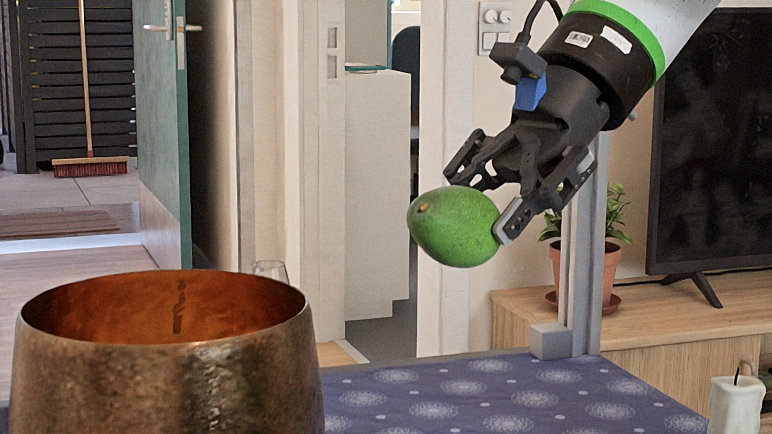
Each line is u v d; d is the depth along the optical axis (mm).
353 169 4117
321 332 3955
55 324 1003
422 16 2654
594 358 1466
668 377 2400
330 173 3874
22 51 7138
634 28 1042
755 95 2582
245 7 4028
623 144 2759
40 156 7305
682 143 2541
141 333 1066
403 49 5172
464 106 2584
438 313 2678
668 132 2524
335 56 3821
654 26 1050
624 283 2734
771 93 2595
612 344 2327
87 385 842
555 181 977
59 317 1006
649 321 2454
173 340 1075
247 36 4049
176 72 4267
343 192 3908
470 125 2598
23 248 5281
